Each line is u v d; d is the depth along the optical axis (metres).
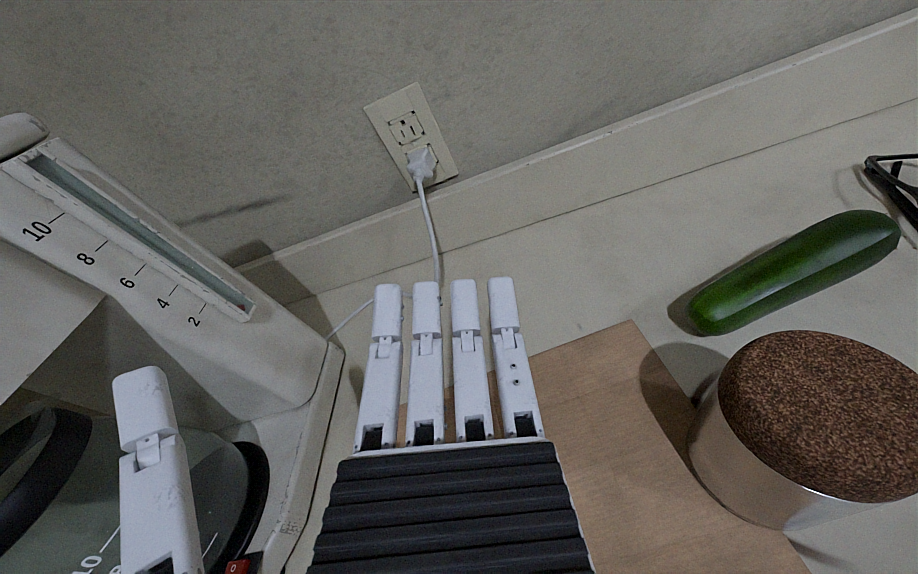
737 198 0.350
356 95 0.357
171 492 0.102
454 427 0.298
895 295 0.241
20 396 0.343
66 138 0.381
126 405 0.116
